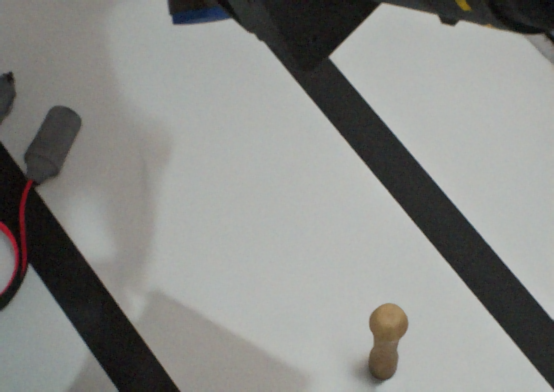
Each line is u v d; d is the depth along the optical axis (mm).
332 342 880
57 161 913
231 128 955
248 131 954
